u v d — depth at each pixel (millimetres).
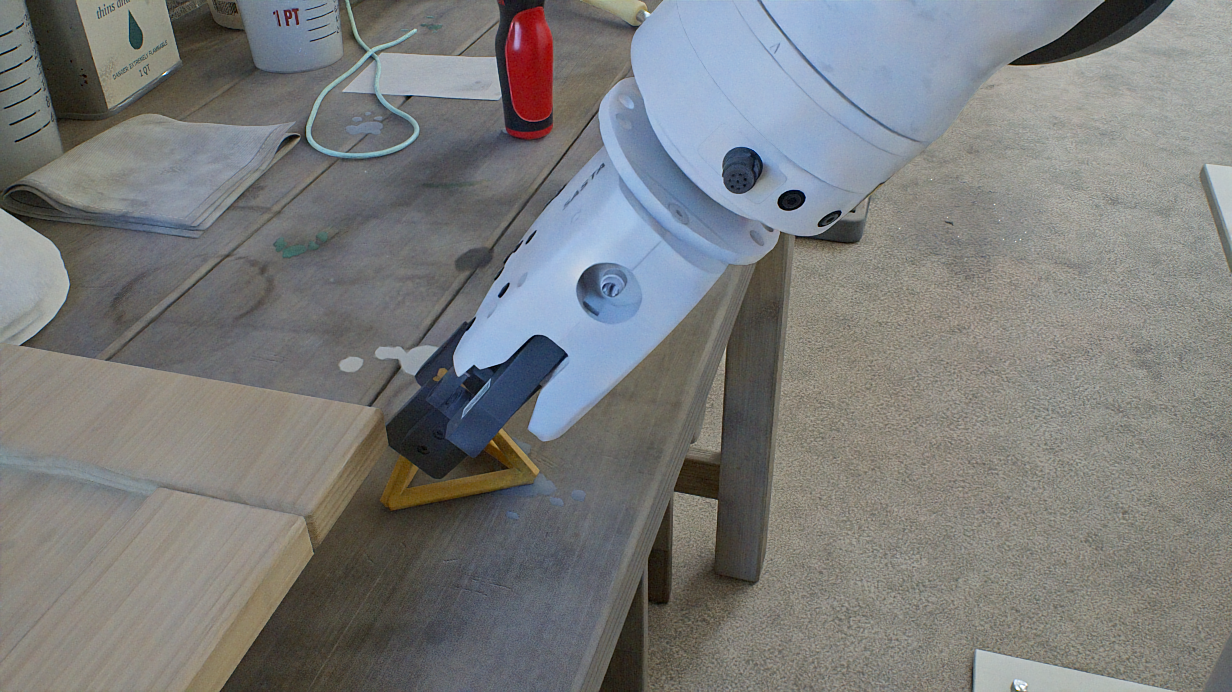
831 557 1440
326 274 602
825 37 278
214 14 952
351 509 446
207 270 612
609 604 404
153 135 728
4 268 546
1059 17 272
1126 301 1938
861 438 1640
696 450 1351
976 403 1704
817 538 1469
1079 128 2558
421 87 826
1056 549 1443
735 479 1311
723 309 568
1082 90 2750
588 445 477
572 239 331
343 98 812
